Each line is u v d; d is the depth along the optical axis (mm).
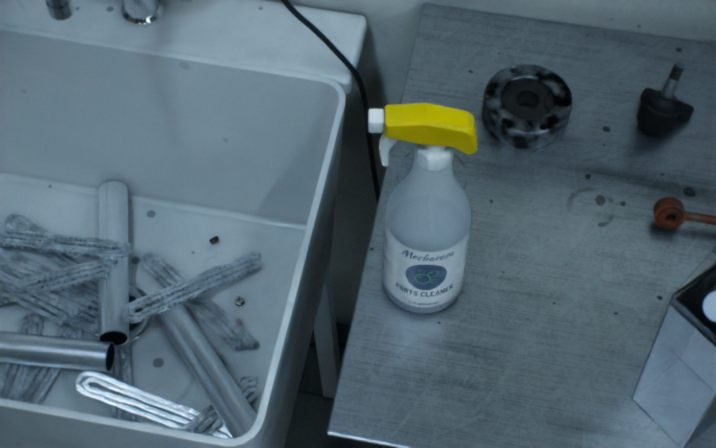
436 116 1057
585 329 1271
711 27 1463
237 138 1623
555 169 1378
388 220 1182
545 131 1368
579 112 1420
